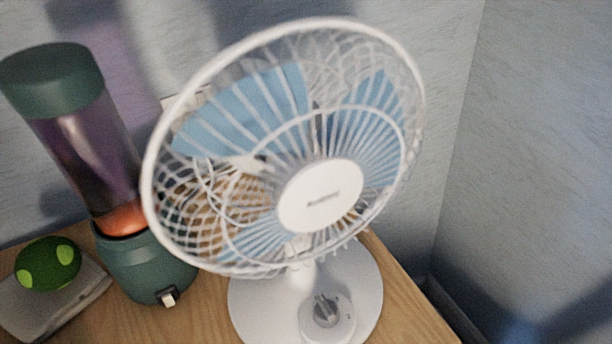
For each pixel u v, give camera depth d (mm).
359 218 477
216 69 287
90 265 639
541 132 854
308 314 527
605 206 795
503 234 1075
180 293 600
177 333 564
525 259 1037
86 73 395
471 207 1152
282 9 678
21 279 565
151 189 326
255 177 762
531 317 1102
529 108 859
